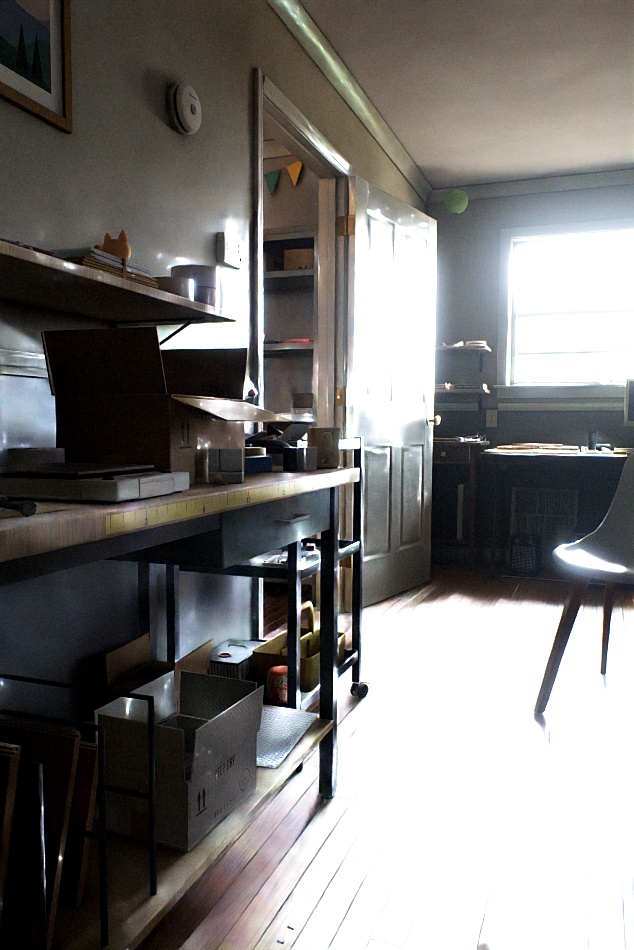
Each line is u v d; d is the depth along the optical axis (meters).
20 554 0.757
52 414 1.690
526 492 4.925
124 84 1.900
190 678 1.523
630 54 3.163
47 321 1.665
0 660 1.566
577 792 1.885
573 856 1.604
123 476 1.045
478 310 4.990
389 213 3.766
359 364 3.584
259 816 1.761
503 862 1.581
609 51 3.139
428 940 1.340
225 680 1.491
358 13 2.860
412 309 4.040
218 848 1.275
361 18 2.895
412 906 1.435
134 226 1.960
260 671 2.215
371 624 3.461
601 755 2.097
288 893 1.472
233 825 1.339
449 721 2.332
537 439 4.916
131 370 1.229
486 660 2.940
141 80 1.968
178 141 2.146
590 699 2.527
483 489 5.022
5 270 1.249
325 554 1.795
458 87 3.481
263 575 2.015
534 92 3.529
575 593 2.392
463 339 5.037
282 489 1.379
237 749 1.396
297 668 1.975
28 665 1.644
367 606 3.803
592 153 4.314
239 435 1.489
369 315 3.650
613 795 1.871
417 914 1.411
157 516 0.990
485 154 4.339
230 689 1.486
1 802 0.866
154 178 2.039
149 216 2.022
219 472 1.310
